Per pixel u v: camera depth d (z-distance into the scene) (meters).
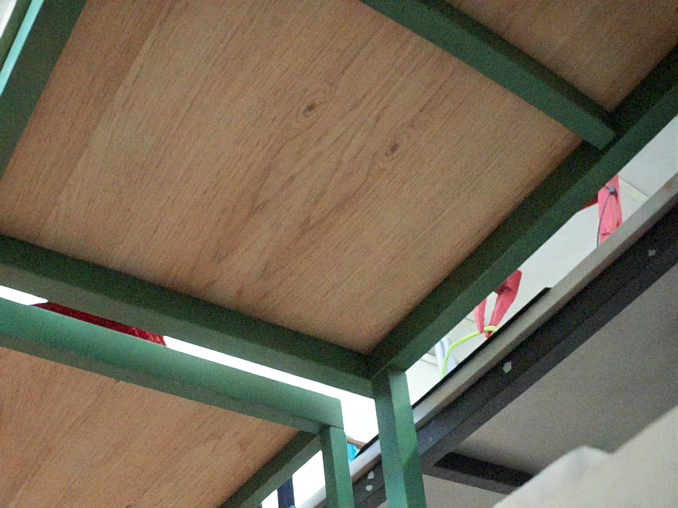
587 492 0.164
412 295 1.045
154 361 1.057
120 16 0.727
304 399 1.158
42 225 0.909
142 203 0.898
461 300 1.001
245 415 1.177
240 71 0.783
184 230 0.933
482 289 0.988
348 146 0.860
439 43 0.737
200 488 1.321
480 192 0.921
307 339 1.081
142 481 1.292
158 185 0.881
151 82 0.784
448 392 1.137
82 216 0.904
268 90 0.801
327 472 1.148
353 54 0.776
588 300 0.975
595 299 0.966
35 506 1.329
